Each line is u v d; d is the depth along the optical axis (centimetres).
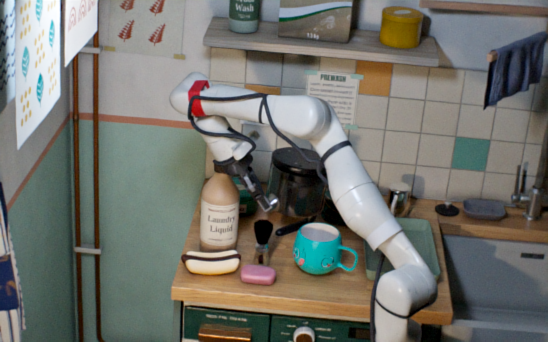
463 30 273.7
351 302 241.1
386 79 280.4
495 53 237.5
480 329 241.5
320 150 211.3
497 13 270.9
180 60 283.4
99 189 302.7
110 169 299.6
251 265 247.8
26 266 259.4
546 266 284.1
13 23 153.2
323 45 260.0
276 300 241.4
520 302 289.5
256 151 292.5
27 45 131.6
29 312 265.8
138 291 317.2
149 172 299.0
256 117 212.6
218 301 242.7
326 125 208.4
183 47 281.7
